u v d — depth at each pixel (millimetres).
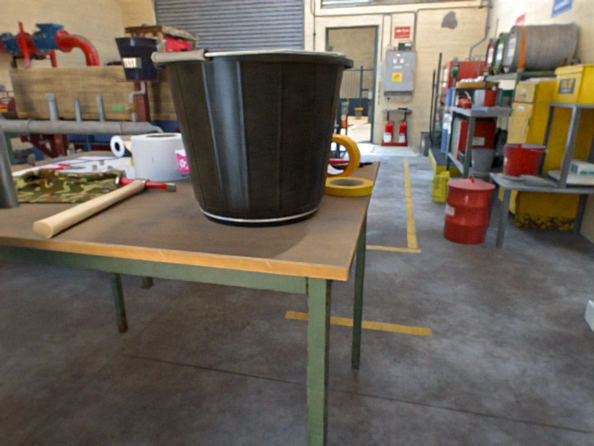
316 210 727
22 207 792
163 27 6287
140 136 1048
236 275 587
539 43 3195
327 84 617
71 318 1853
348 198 847
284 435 1217
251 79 559
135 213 749
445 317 1847
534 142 2848
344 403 1340
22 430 1239
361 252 1361
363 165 1179
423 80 7322
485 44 6796
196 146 635
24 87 2784
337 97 669
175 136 1042
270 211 650
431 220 3233
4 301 2007
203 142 621
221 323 1807
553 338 1686
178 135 1065
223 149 609
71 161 1318
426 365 1524
